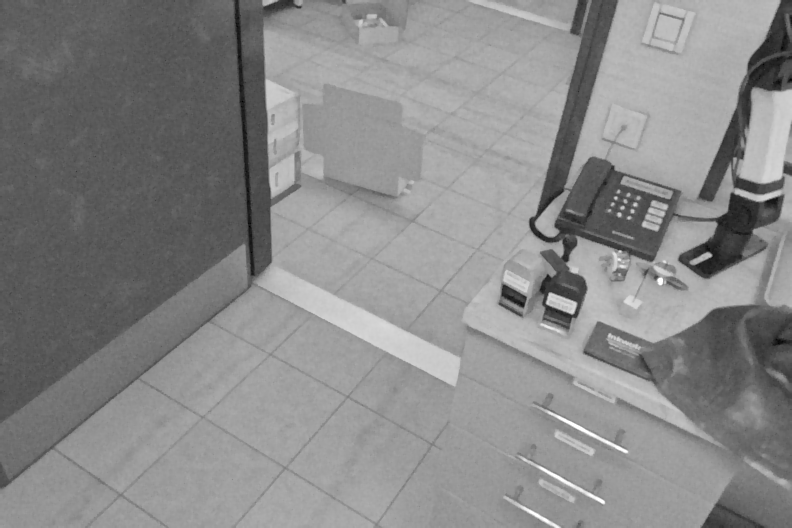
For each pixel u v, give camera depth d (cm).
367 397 226.4
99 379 207.7
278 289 259.8
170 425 212.4
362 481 203.9
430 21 462.2
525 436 137.0
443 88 393.6
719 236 140.4
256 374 229.5
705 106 147.8
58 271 178.8
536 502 145.4
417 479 206.0
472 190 320.7
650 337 124.4
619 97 155.9
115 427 210.3
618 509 134.0
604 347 119.2
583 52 153.8
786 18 114.6
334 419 219.0
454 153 343.4
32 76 151.9
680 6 140.8
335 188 312.1
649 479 126.1
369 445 213.1
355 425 218.0
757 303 134.0
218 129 209.4
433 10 476.5
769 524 194.6
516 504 142.0
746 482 191.4
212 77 198.9
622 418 122.1
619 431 123.0
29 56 149.6
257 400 221.8
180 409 217.0
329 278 267.2
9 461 189.8
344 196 308.1
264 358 234.8
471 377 136.5
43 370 187.6
